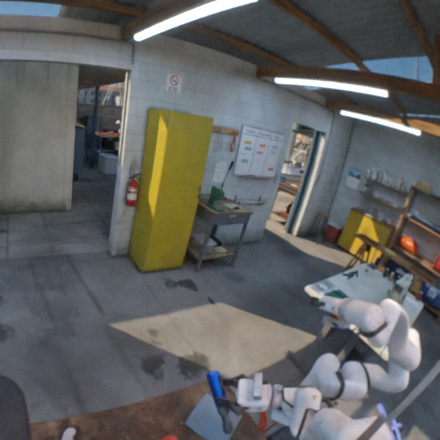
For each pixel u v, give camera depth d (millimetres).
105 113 11476
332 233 4342
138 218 3260
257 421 1472
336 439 287
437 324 1861
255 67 2822
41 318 2445
